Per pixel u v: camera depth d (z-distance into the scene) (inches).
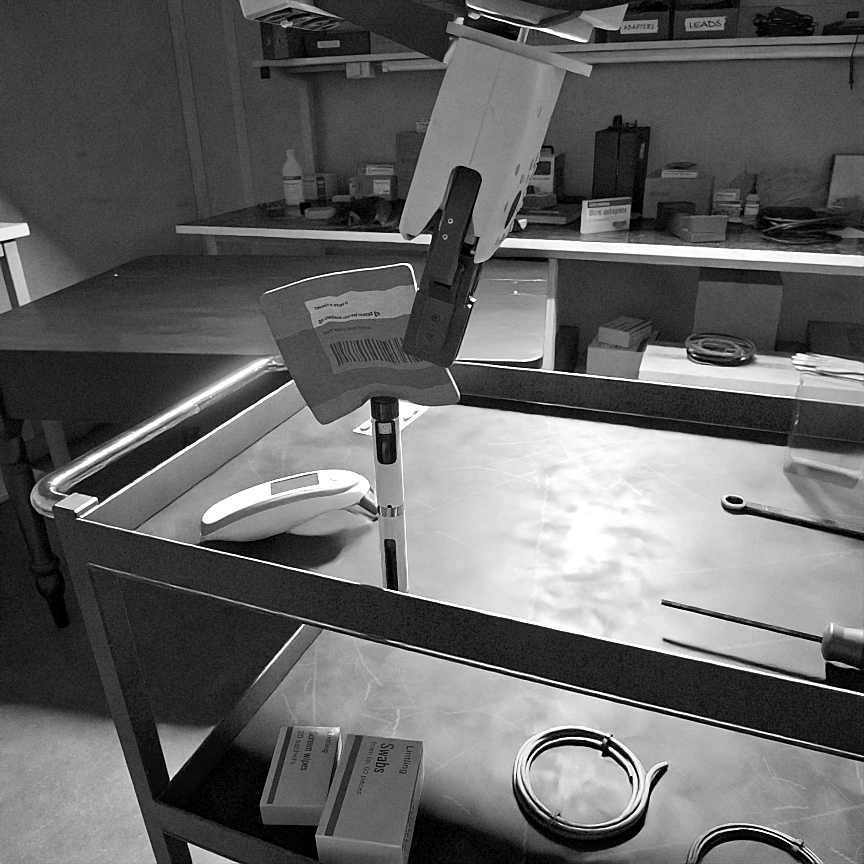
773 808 28.41
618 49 84.84
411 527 24.45
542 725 32.65
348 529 24.43
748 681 15.86
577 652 17.26
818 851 26.68
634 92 97.36
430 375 17.57
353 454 29.55
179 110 120.89
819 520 23.79
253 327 58.30
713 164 97.35
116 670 25.11
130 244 115.04
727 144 95.78
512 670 18.36
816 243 71.28
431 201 13.91
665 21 81.86
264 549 23.46
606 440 30.13
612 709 33.38
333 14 14.25
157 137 117.17
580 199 95.91
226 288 70.83
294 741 30.68
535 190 95.07
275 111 117.25
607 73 97.63
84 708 60.33
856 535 23.20
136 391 56.83
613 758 30.89
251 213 99.58
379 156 113.96
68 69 99.80
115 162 109.90
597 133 86.88
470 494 26.36
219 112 120.94
